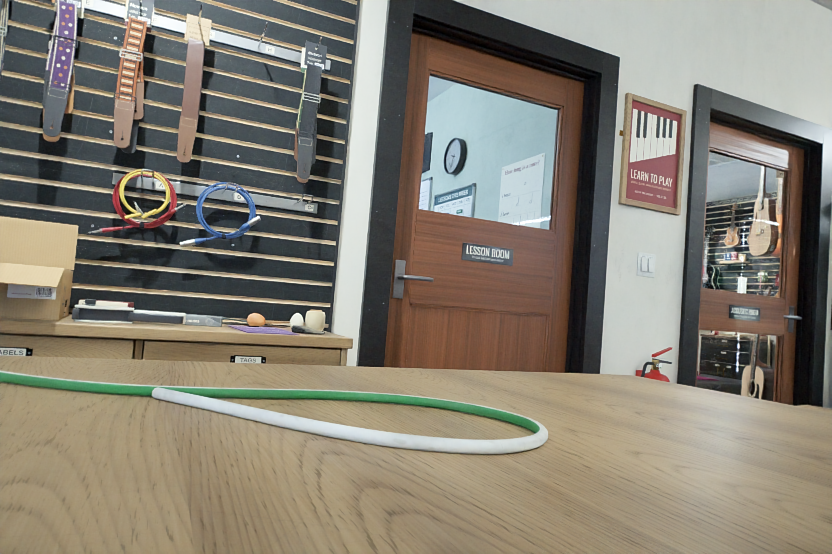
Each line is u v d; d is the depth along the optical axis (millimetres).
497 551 158
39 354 1339
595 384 596
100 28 1782
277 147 2009
